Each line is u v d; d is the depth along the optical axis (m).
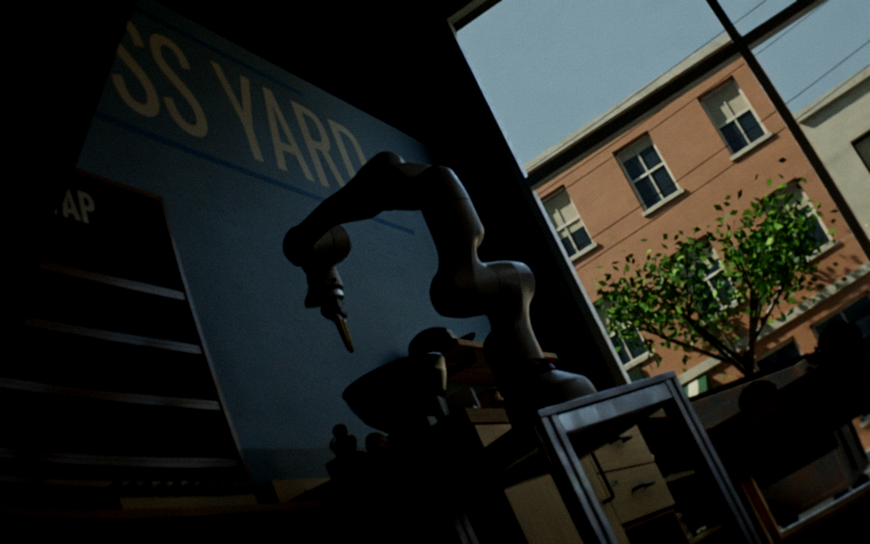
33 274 0.529
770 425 3.654
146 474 1.897
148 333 2.199
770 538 3.850
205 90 3.194
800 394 3.640
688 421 1.790
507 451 1.650
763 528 3.541
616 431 1.921
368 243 3.685
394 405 2.362
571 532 2.213
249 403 2.427
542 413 1.595
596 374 4.383
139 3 3.089
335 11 4.899
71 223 2.157
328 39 4.574
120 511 1.494
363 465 2.180
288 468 2.403
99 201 2.310
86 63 0.405
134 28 2.971
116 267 2.229
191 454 2.076
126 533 1.586
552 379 1.796
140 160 2.610
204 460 2.084
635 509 2.698
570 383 1.782
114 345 2.058
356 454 2.323
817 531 3.453
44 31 0.375
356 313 3.268
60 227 2.110
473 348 3.346
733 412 5.455
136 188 2.462
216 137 3.088
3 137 0.416
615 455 2.830
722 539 3.543
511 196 4.813
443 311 1.897
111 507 1.590
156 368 2.150
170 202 2.635
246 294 2.726
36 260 0.518
